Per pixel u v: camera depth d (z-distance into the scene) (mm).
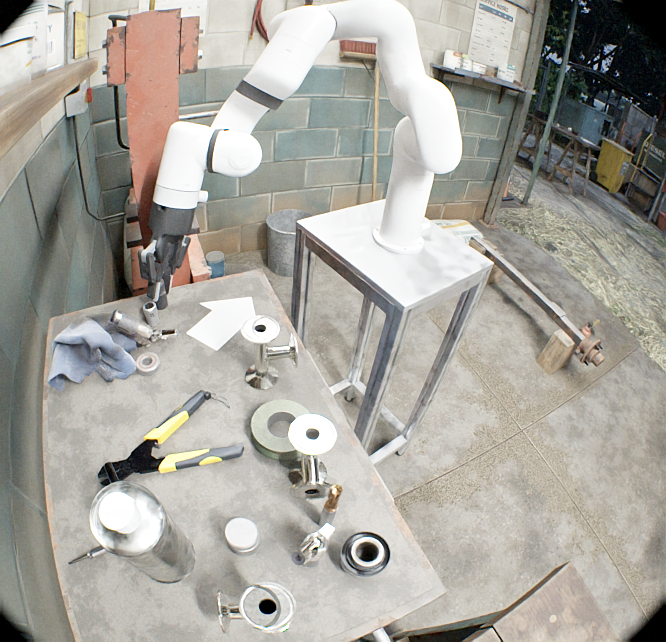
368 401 1007
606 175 5190
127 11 1186
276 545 410
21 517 337
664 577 1001
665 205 4529
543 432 1678
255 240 2474
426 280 834
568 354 1905
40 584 298
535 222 3479
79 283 1080
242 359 615
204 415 532
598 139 7099
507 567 1187
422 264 878
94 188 1583
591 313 2459
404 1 1671
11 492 339
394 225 874
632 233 4010
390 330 836
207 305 695
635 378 2004
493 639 351
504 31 1986
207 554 388
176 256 639
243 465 484
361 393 1608
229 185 2137
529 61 2171
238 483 464
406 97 611
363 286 848
